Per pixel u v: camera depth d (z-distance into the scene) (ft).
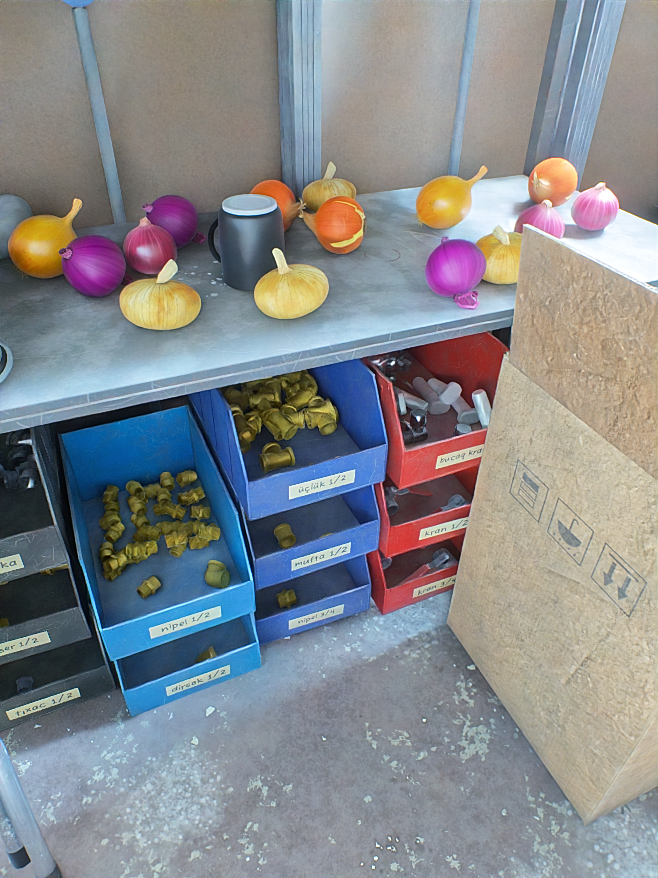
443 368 3.658
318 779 2.923
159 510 3.496
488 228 3.308
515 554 2.756
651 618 2.094
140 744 3.044
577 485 2.273
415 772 2.952
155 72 3.243
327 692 3.265
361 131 3.837
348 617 3.633
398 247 3.085
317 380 3.568
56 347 2.287
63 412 2.058
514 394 2.486
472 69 3.883
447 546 4.055
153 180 3.538
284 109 3.512
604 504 2.169
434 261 2.516
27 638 2.777
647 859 2.679
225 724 3.126
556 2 3.537
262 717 3.156
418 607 3.693
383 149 3.957
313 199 3.324
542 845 2.717
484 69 3.912
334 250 2.934
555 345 2.169
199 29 3.210
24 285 2.701
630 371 1.887
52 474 2.843
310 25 3.173
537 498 2.516
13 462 2.989
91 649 3.437
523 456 2.530
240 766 2.966
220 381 2.225
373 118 3.819
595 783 2.611
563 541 2.429
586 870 2.644
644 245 3.138
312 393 3.423
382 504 3.187
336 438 3.291
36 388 2.075
